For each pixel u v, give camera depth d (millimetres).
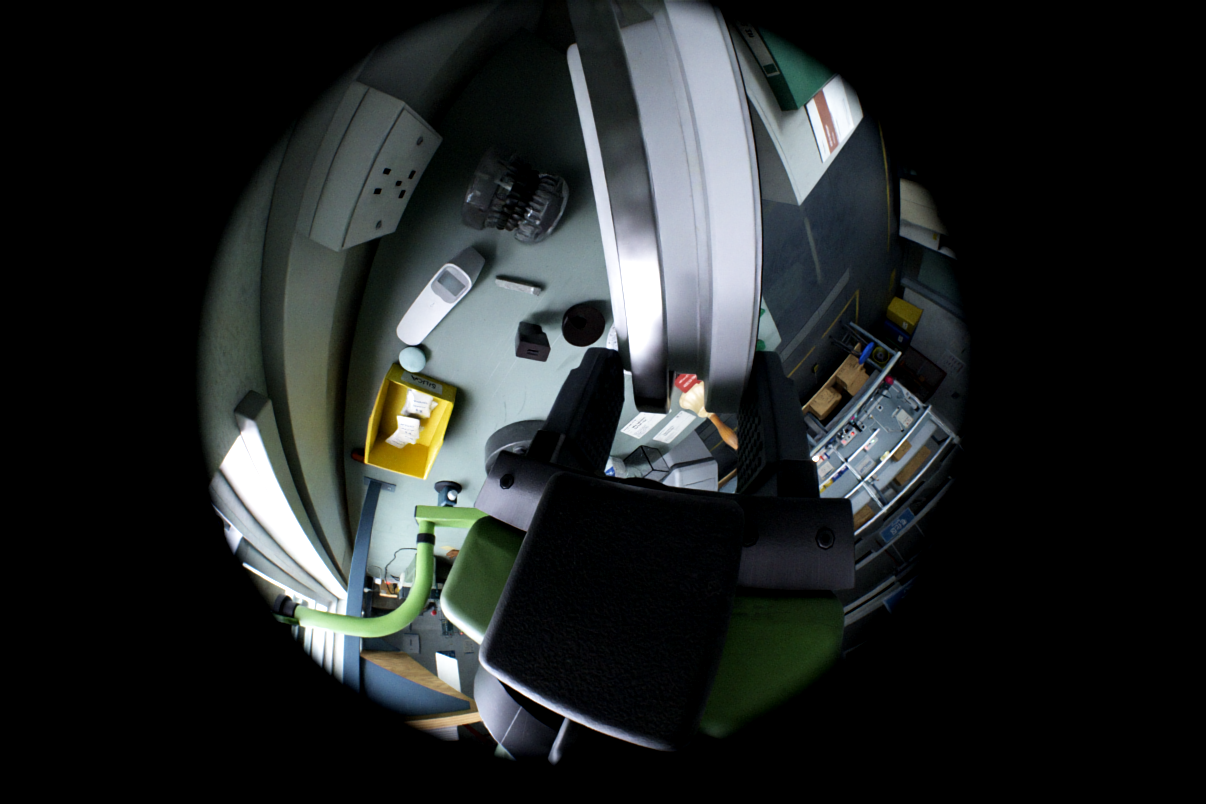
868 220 1248
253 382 94
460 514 337
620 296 96
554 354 368
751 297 58
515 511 57
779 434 55
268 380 109
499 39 124
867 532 2992
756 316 62
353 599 232
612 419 107
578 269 299
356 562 285
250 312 76
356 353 271
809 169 323
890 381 1623
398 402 335
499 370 359
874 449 1881
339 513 454
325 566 274
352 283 224
